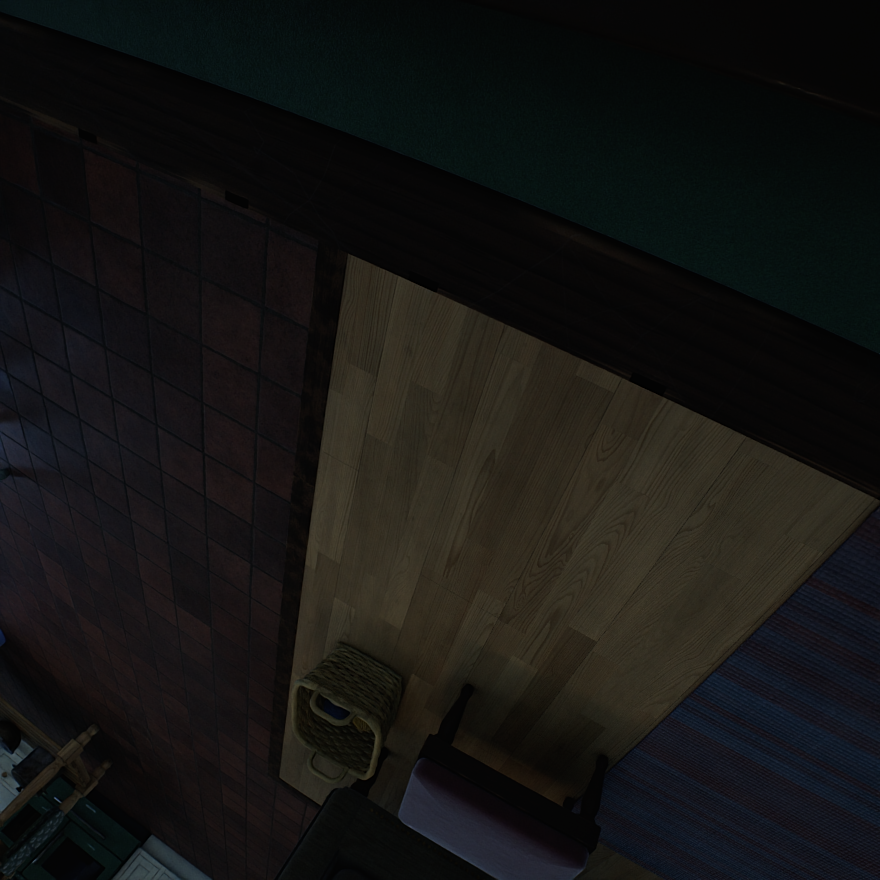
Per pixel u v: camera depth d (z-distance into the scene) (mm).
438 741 1288
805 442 95
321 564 1452
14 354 1622
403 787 1907
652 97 81
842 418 91
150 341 1314
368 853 1542
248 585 1668
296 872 1456
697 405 100
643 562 1023
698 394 99
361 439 1173
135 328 1315
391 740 1769
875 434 90
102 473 1729
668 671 1127
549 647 1240
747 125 78
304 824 2572
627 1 66
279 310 1098
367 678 1513
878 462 92
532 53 85
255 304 1117
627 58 80
